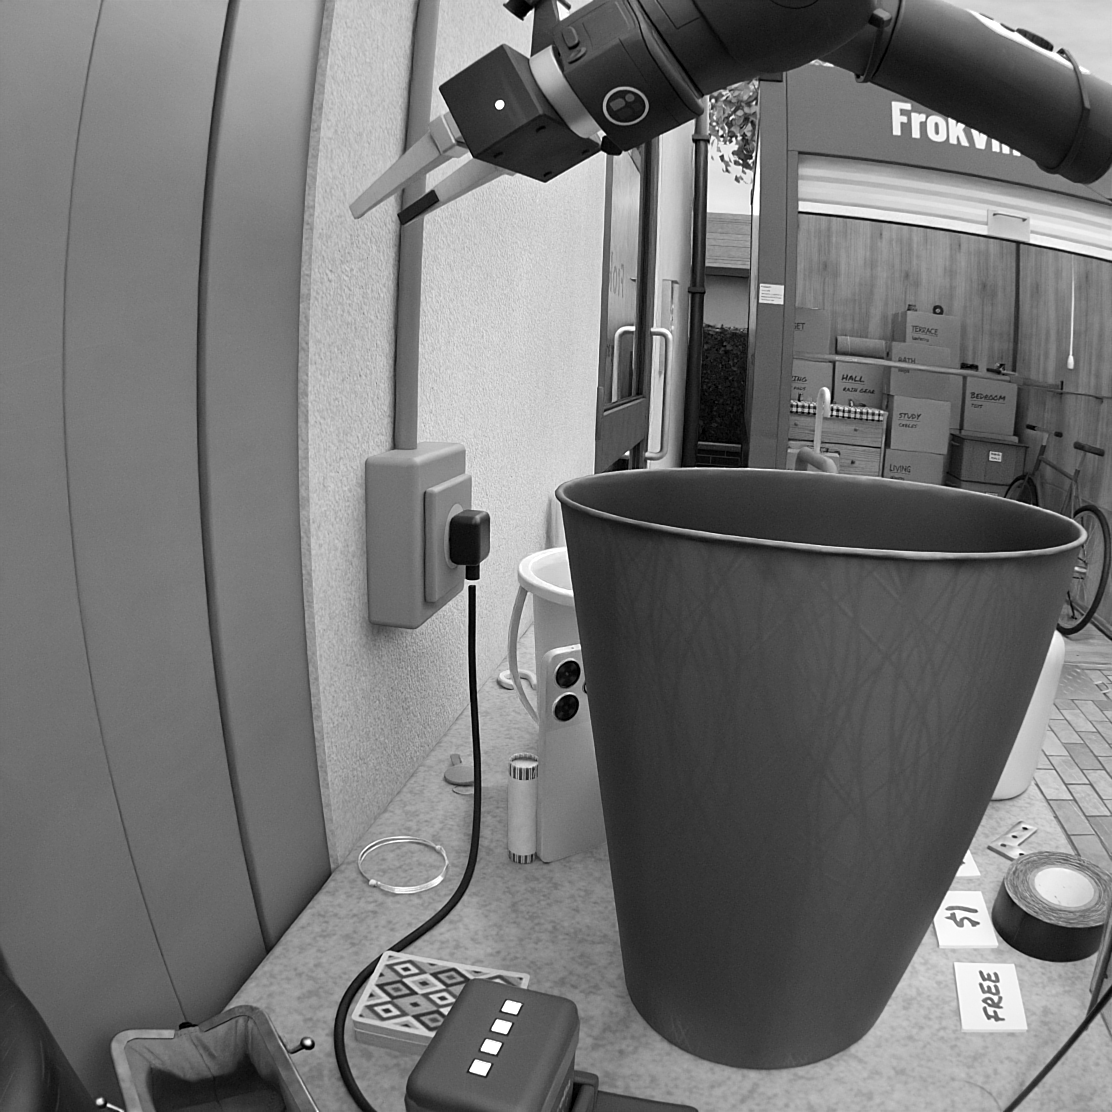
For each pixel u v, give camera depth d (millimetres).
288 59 378
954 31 405
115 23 245
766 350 3027
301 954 437
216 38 316
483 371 791
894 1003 400
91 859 294
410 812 616
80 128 248
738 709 299
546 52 381
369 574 567
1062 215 2659
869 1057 359
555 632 643
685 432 3928
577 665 529
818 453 929
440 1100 233
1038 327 4679
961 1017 375
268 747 456
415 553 557
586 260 1252
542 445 1070
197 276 352
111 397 305
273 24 354
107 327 295
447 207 641
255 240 390
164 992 337
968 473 4694
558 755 539
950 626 278
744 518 462
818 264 5351
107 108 259
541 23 387
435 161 412
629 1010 411
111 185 276
